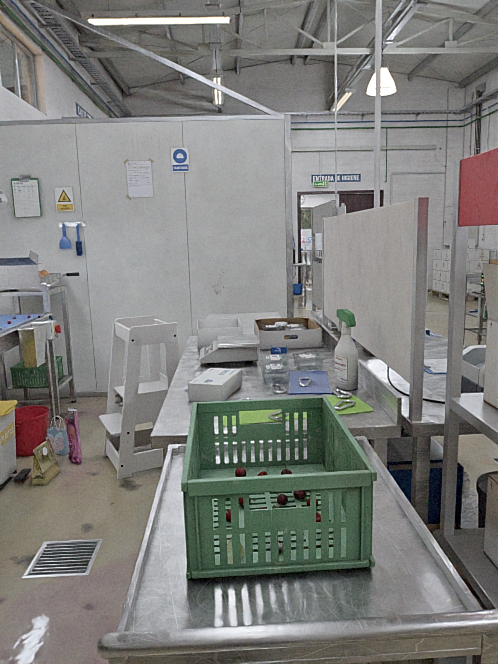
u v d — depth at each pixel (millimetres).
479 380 1538
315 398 1196
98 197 4548
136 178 4529
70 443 3391
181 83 11205
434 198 11947
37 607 2055
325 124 11549
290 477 807
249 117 4485
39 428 3527
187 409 1679
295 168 11687
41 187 4511
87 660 1786
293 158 11646
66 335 4574
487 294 1293
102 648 584
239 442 1203
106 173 4516
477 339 6881
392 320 1677
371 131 11621
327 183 11726
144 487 3041
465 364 1627
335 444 1073
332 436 1100
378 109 1823
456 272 1340
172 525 999
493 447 3462
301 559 841
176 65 4421
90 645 1854
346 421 1531
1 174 4476
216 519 994
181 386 1943
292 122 11455
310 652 671
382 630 587
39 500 2917
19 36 5717
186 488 799
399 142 11691
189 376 2081
